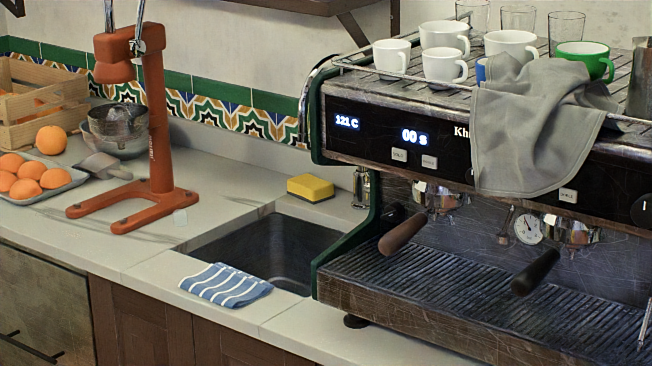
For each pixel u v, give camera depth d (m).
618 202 1.497
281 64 2.570
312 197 2.430
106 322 2.262
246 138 2.659
